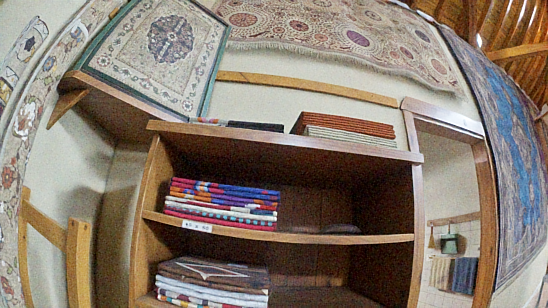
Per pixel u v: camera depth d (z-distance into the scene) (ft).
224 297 1.344
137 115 2.195
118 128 2.625
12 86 0.531
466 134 3.947
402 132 3.636
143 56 2.231
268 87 3.700
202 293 1.334
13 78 0.514
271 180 2.738
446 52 5.224
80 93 1.563
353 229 2.356
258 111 3.499
